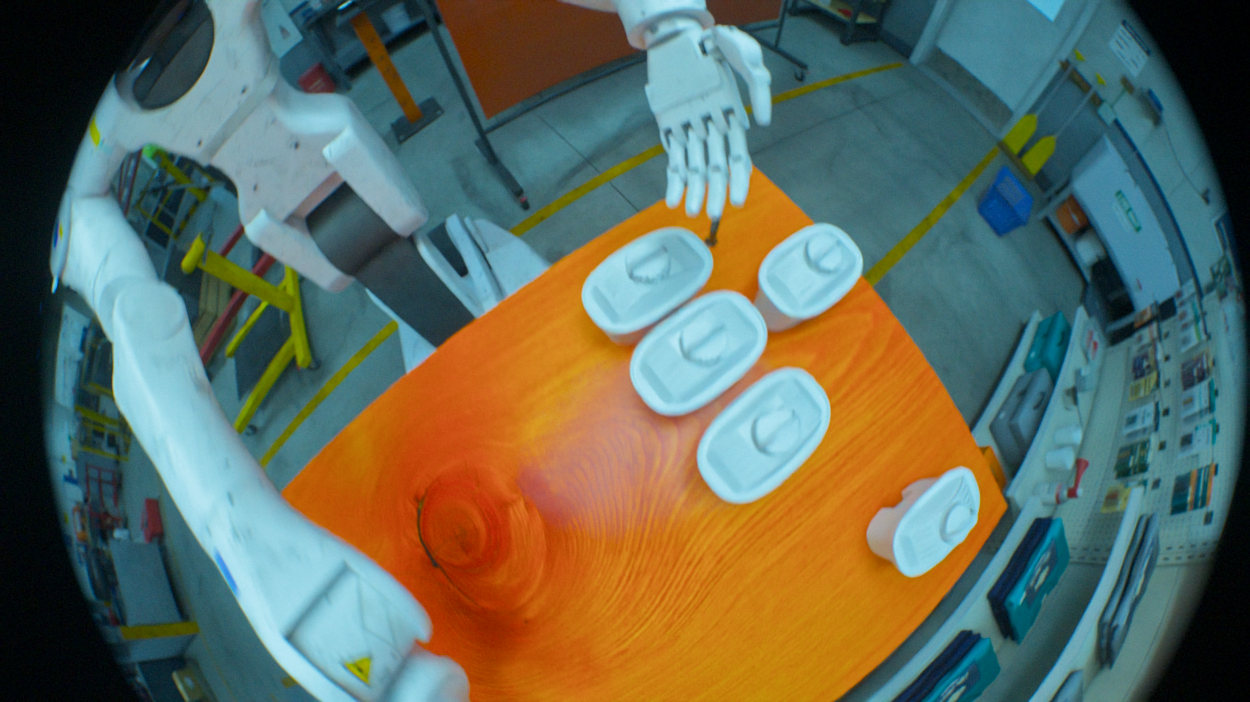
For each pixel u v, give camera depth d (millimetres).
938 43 1594
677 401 389
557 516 444
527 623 405
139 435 75
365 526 438
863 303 508
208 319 1165
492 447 469
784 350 492
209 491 102
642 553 430
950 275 1320
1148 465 263
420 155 1598
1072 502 588
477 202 1469
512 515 445
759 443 343
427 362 504
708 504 444
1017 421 847
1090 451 622
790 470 368
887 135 1562
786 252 427
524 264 940
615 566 426
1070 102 810
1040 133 1249
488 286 807
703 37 218
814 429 367
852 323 500
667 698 371
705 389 393
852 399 471
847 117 1592
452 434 475
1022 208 1295
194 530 88
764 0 1226
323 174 297
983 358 1212
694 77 241
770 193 564
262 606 92
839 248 394
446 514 445
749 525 434
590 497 450
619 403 480
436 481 458
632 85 1661
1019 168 1559
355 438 475
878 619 384
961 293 1295
